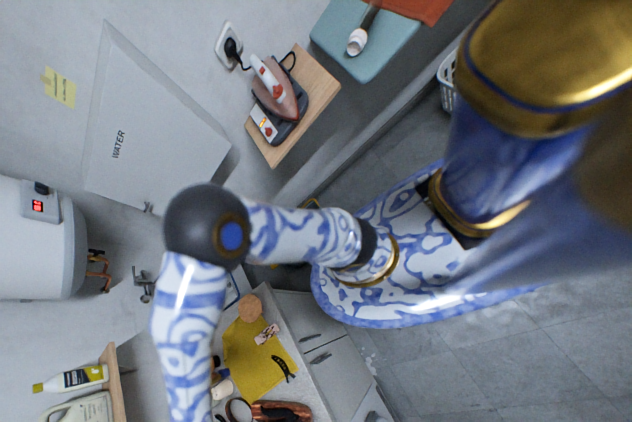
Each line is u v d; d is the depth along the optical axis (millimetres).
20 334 776
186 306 187
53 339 834
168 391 240
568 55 150
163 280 192
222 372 448
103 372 760
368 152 1294
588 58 145
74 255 680
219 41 654
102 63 569
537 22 159
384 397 1215
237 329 928
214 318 207
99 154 699
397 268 478
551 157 200
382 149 1242
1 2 489
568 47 150
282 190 1368
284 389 757
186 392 232
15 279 616
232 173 1121
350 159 1315
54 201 646
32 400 712
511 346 913
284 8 654
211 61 703
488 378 960
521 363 894
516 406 905
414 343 1146
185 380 224
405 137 1165
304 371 700
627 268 77
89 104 693
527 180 237
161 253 1495
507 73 169
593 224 62
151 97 617
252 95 832
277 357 758
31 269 623
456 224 393
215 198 169
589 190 54
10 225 565
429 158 1096
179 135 733
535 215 83
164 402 995
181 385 227
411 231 461
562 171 70
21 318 801
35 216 595
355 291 542
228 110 850
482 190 280
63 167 826
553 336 839
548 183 78
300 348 739
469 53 185
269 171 1194
